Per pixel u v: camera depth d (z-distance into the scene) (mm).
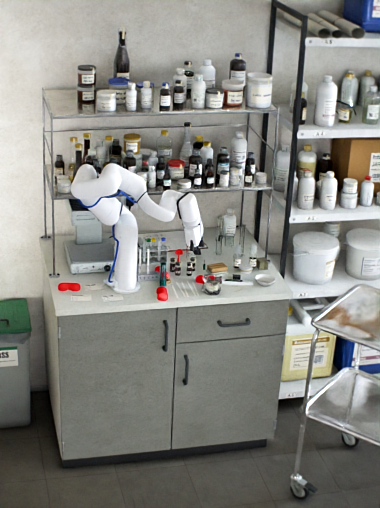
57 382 4030
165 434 4180
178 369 4036
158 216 3672
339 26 3921
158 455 4314
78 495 4053
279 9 4192
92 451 4131
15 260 4451
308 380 3823
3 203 4308
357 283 4469
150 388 4048
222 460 4332
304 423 3922
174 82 3929
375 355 4727
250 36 4220
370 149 4314
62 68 4088
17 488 4072
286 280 4468
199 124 4358
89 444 4109
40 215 4378
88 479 4160
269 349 4100
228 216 4433
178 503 4035
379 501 4082
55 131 4168
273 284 4049
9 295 4527
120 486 4126
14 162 4232
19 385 4381
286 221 4178
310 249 4344
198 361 4042
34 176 4285
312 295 4391
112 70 4146
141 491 4100
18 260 4455
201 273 4119
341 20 3944
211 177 4034
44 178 4253
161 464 4286
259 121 4420
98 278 4033
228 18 4158
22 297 4548
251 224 4659
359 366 4735
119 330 3881
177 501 4048
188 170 4094
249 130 4429
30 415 4594
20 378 4364
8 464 4226
